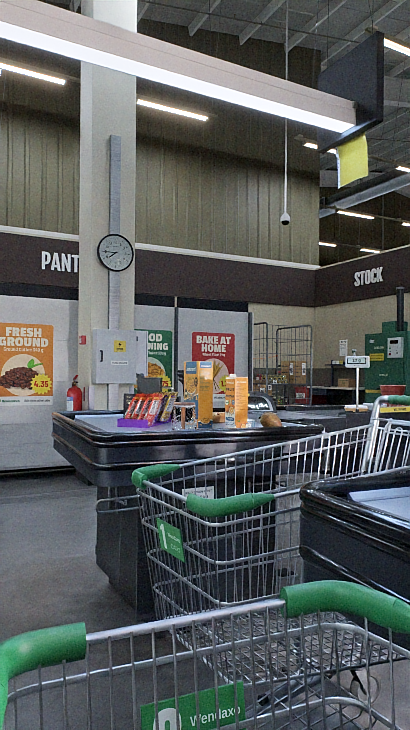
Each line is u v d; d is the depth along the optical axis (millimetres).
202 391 2360
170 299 6243
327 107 2835
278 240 10608
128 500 2423
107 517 2682
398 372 8085
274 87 2683
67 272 8594
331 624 611
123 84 5437
